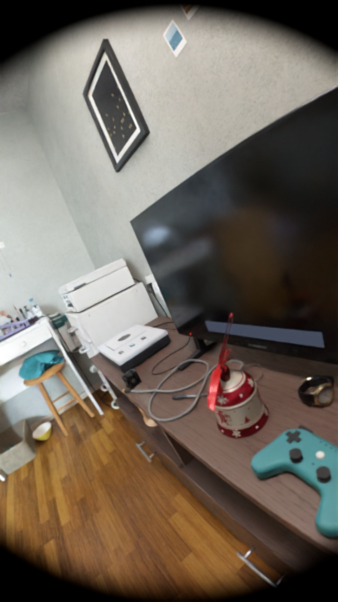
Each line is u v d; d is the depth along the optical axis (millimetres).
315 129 235
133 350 805
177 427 468
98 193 1233
